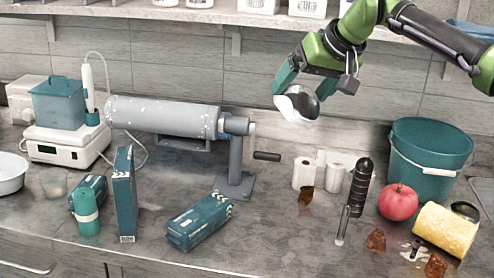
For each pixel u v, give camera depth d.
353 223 0.928
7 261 0.868
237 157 0.987
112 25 1.220
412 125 1.104
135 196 0.868
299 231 0.897
